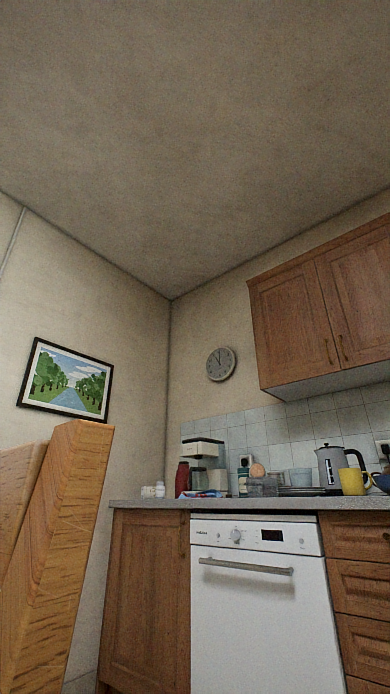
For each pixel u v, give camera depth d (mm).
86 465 167
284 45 1392
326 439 1709
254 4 1276
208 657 1155
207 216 2223
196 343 2682
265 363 1765
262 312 1920
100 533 1851
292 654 995
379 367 1450
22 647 123
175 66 1456
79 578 147
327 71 1477
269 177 1958
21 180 1965
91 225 2288
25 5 1274
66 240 2338
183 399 2540
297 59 1436
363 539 997
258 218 2242
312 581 1031
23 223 2093
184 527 1436
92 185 2000
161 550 1474
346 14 1304
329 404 1766
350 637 929
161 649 1298
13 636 125
